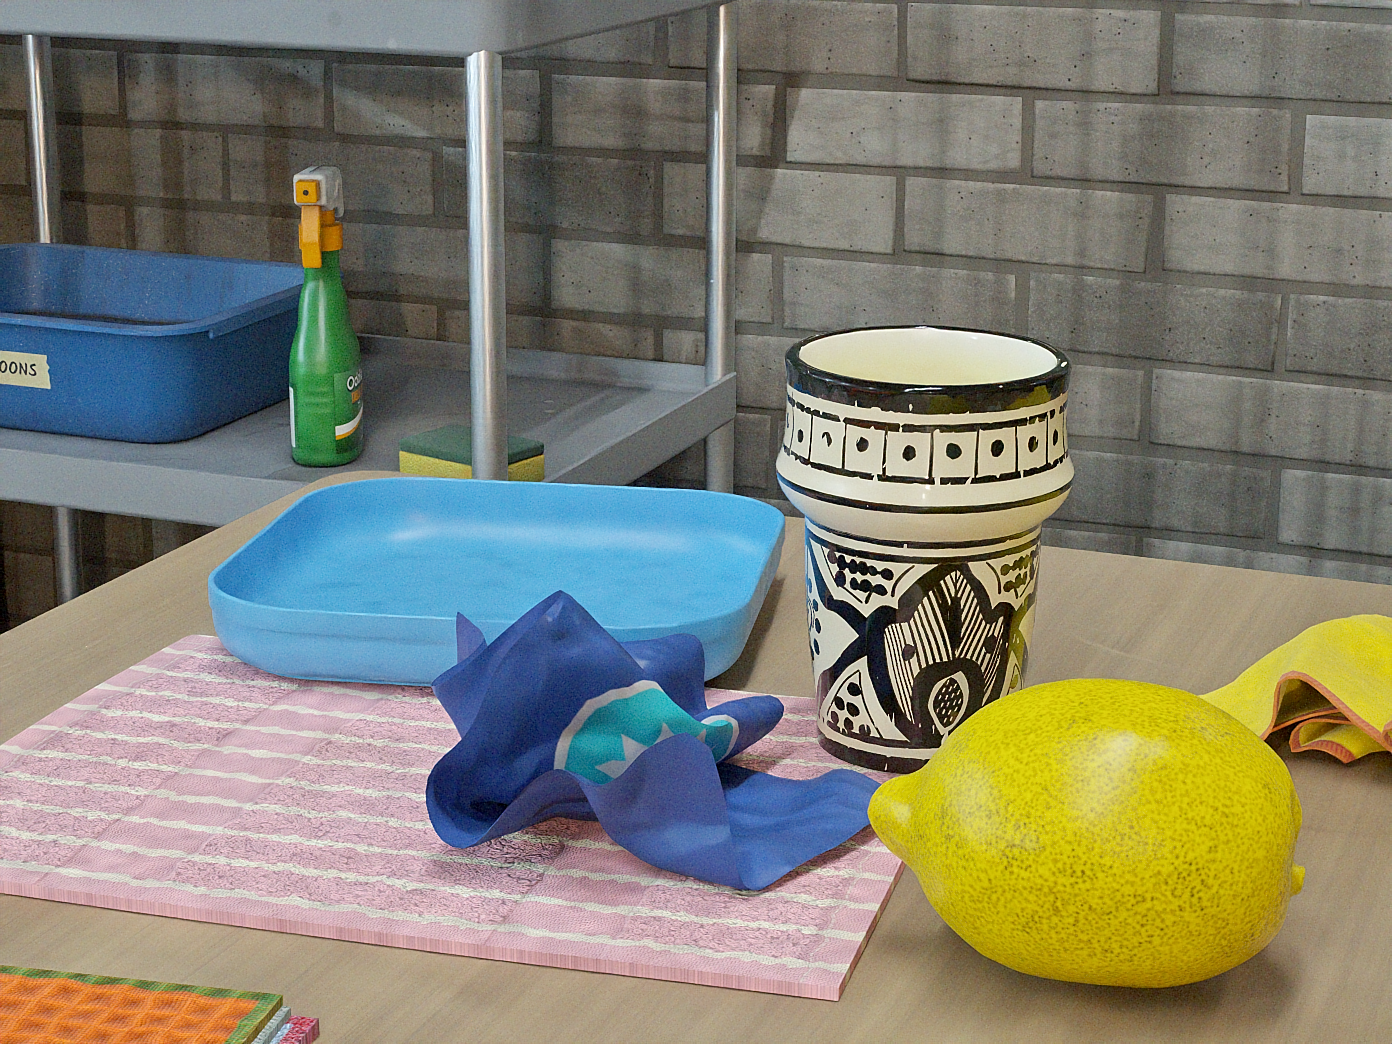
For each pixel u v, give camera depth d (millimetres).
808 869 699
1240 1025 624
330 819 730
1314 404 2255
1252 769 613
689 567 960
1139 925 606
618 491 975
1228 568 969
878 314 2380
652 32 2394
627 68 2413
